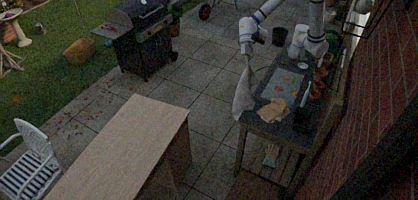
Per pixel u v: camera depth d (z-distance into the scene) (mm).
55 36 4429
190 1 5462
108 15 2830
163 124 1824
